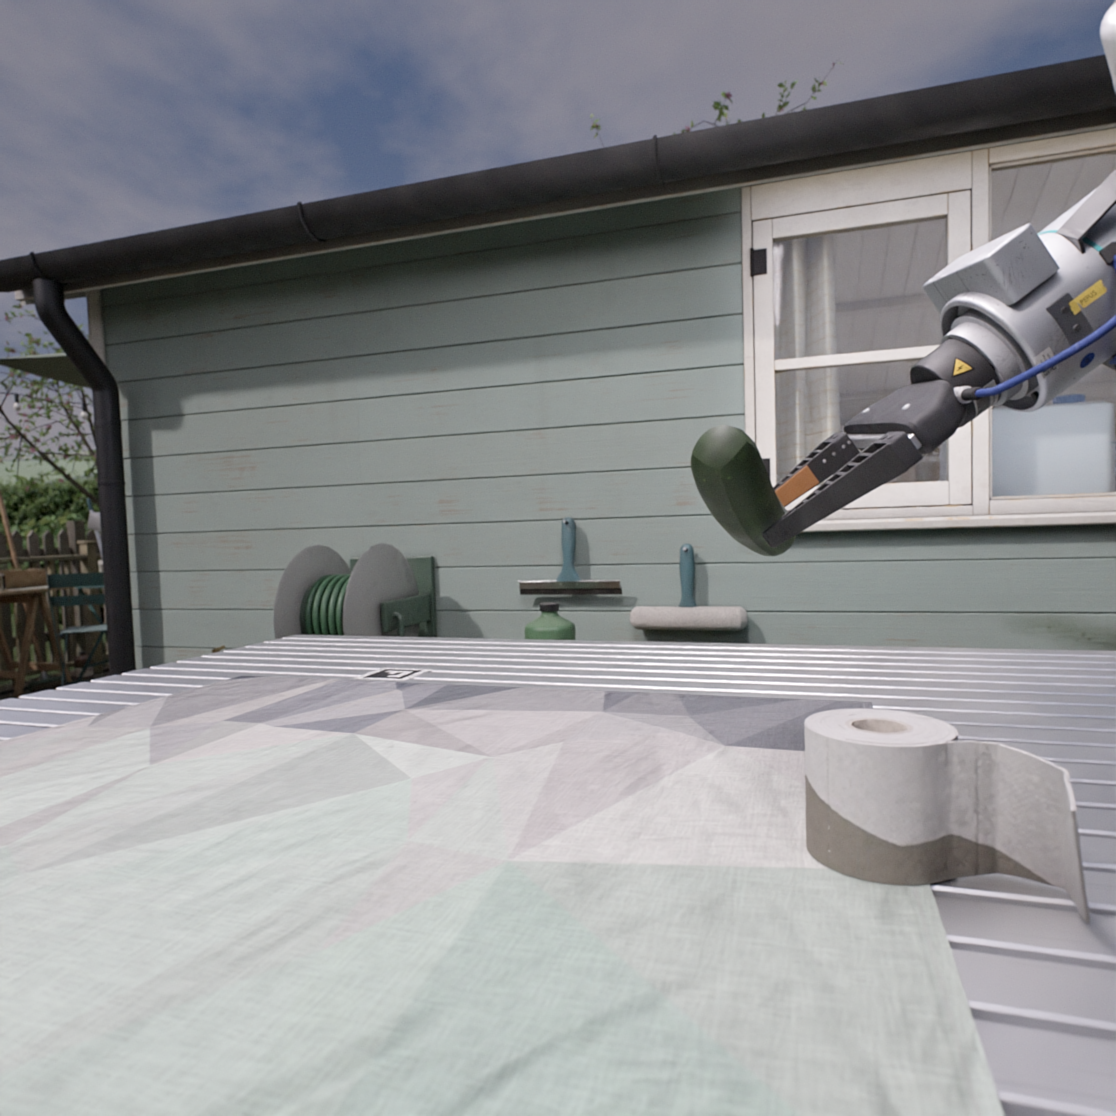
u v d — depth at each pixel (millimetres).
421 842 430
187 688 900
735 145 1401
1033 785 348
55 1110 236
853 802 369
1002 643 1549
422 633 1921
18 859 424
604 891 366
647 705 740
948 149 1389
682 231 1690
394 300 1910
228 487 2093
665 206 1698
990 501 1537
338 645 1211
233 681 928
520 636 1862
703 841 420
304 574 1734
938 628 1583
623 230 1729
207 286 2074
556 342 1791
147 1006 287
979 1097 230
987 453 1533
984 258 475
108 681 963
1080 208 486
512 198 1557
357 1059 254
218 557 2116
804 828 434
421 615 1862
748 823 443
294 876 392
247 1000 289
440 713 733
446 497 1899
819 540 1642
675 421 1719
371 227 1672
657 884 372
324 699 811
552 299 1788
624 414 1753
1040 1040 255
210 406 2095
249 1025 274
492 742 628
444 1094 237
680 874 381
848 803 371
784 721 666
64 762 608
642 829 439
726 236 1663
